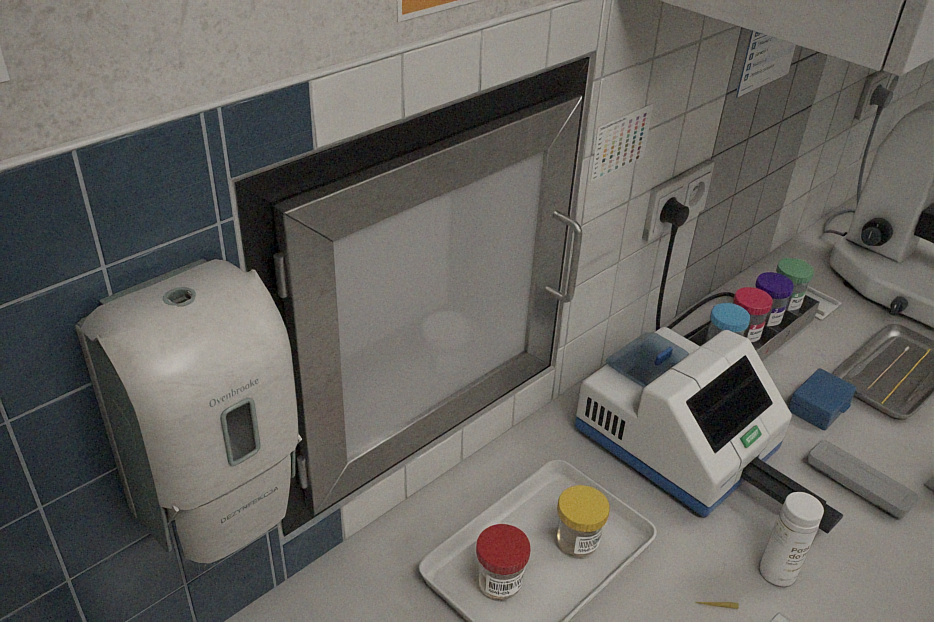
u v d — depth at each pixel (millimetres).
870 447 1259
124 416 680
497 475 1186
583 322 1262
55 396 695
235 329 679
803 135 1513
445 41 814
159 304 670
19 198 601
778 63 1312
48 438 709
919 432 1288
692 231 1377
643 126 1126
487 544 1005
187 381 651
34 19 562
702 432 1104
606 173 1116
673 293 1435
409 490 1140
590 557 1083
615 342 1368
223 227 734
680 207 1235
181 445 667
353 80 758
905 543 1123
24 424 687
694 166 1282
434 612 1014
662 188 1223
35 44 569
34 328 654
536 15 885
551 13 901
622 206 1186
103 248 664
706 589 1055
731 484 1140
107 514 792
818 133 1553
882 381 1374
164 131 654
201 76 663
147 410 645
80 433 729
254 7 667
